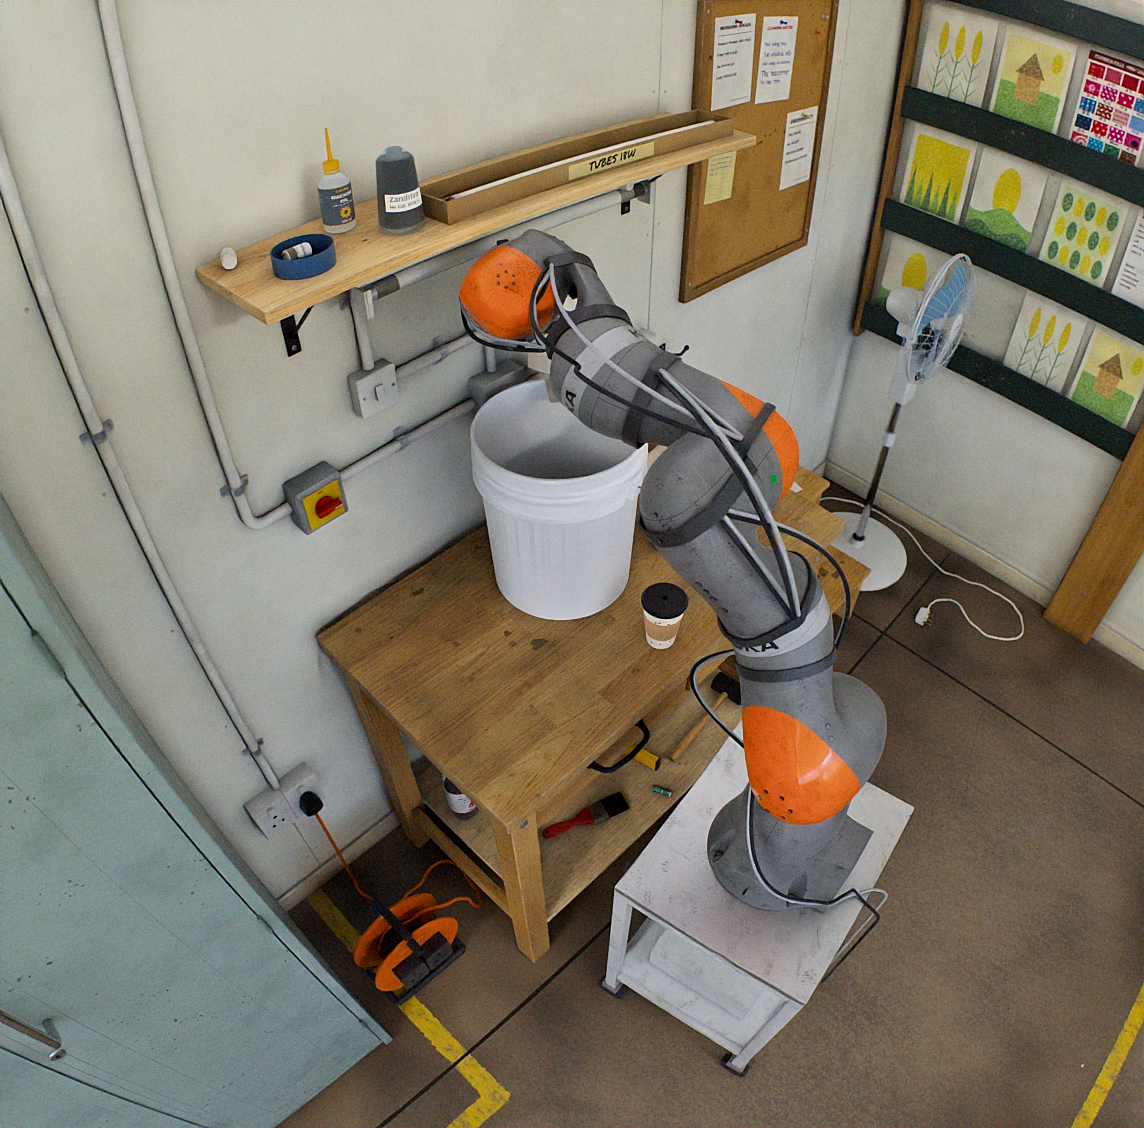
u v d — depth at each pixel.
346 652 1.504
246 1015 1.184
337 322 1.230
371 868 2.071
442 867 2.081
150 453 1.095
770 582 0.927
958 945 1.885
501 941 1.939
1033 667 2.528
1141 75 1.565
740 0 1.435
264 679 1.516
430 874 2.066
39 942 0.758
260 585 1.392
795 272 2.222
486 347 1.490
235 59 0.867
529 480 1.302
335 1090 1.644
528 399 1.518
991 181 2.060
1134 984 1.740
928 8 1.879
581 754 1.356
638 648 1.515
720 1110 1.627
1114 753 2.271
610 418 0.985
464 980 1.862
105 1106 0.997
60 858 0.734
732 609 0.971
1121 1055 1.607
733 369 2.246
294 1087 1.484
